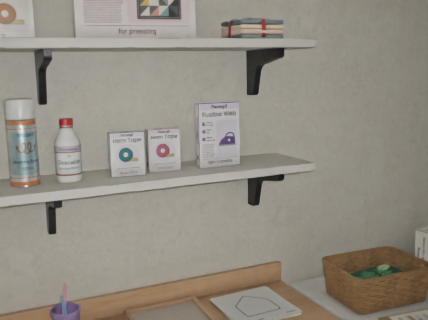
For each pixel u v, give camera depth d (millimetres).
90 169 1387
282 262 1683
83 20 1240
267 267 1636
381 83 1748
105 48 1178
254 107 1563
